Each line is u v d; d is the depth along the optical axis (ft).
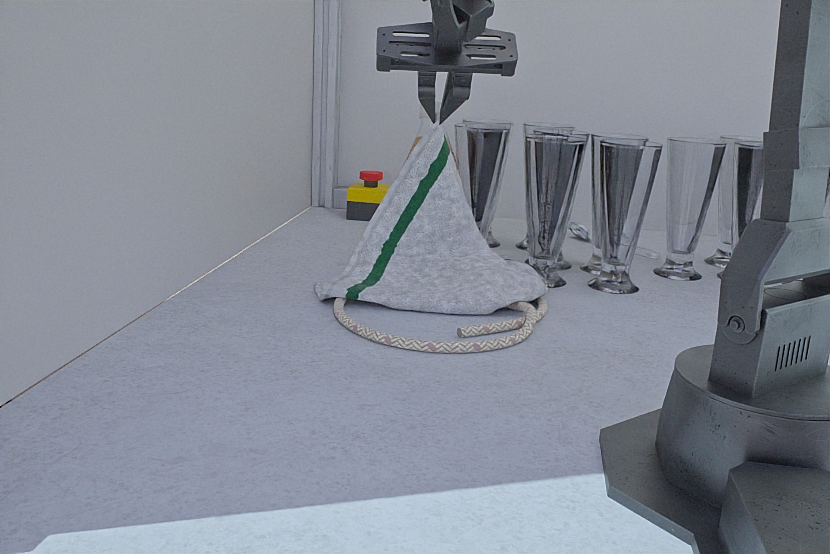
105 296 2.486
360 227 4.268
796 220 1.632
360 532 1.579
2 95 1.916
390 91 4.618
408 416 2.093
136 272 2.673
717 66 4.312
